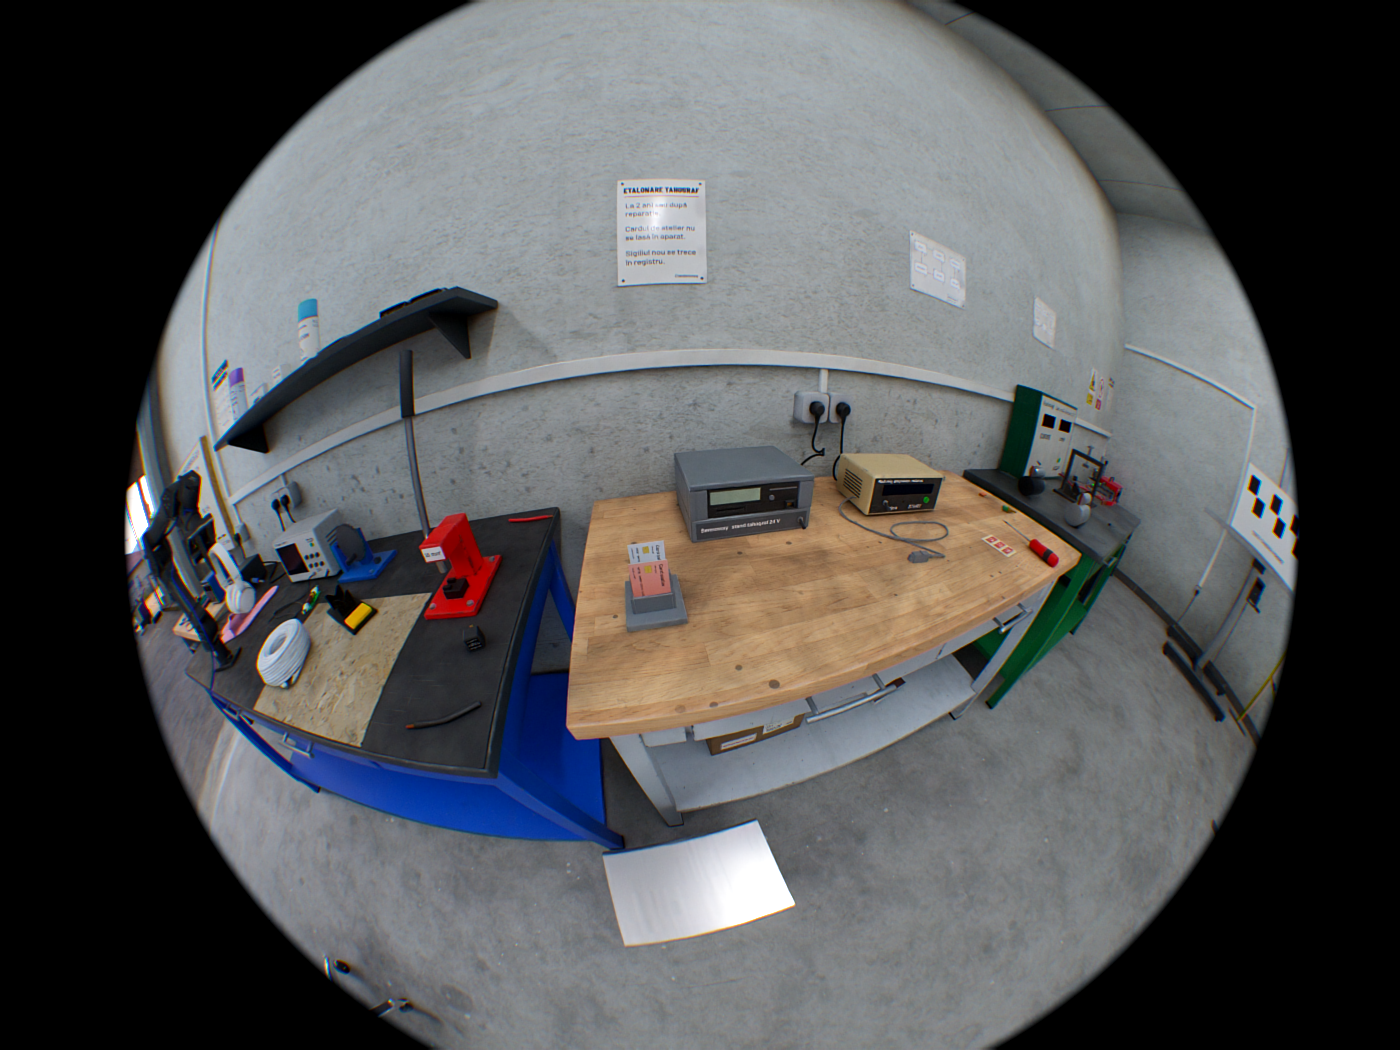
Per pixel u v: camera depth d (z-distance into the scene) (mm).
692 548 652
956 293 741
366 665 333
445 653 394
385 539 703
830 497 853
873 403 907
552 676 1100
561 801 468
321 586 486
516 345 618
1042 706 926
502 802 652
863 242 635
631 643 444
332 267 272
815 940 422
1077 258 623
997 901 319
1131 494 1339
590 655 422
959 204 549
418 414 613
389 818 538
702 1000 258
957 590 507
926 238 629
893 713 931
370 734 240
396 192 250
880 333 792
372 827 462
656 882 419
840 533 692
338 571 536
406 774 616
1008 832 530
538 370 648
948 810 705
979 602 473
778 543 662
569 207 470
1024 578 514
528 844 667
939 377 879
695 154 447
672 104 336
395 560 609
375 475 636
